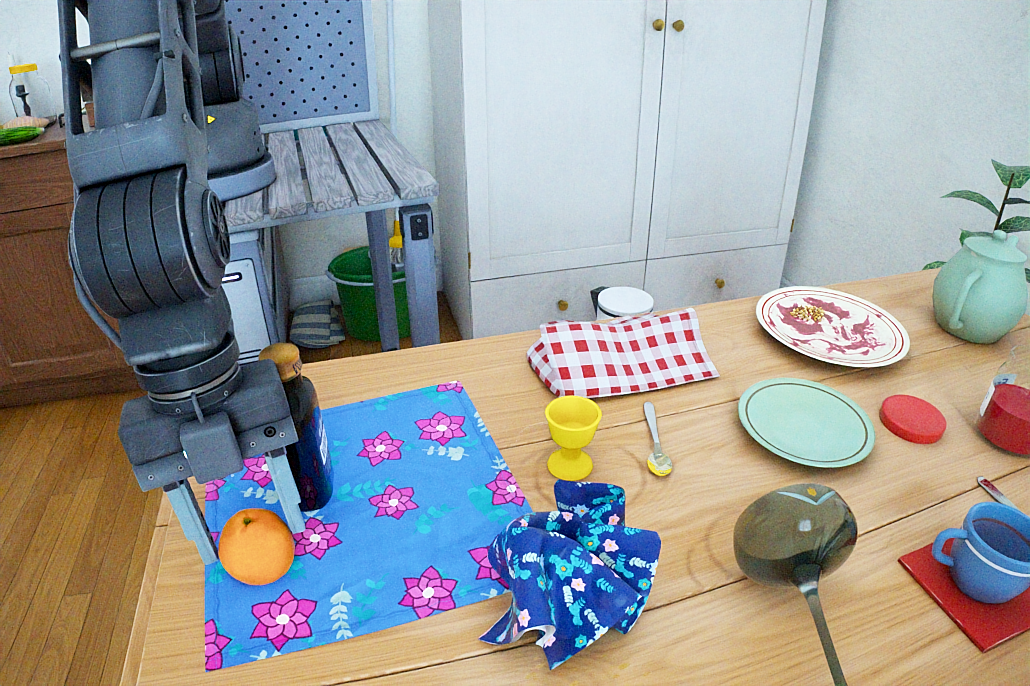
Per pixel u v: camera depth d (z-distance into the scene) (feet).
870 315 2.457
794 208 6.836
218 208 1.190
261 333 3.370
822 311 2.529
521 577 1.185
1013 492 1.590
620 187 6.141
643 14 5.339
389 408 2.035
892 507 1.582
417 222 3.342
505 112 5.467
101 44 1.051
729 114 6.064
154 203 1.021
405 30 6.611
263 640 1.270
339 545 1.526
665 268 6.736
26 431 5.577
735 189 6.522
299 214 3.044
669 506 1.642
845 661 1.193
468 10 4.921
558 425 1.647
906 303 2.661
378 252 5.226
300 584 1.413
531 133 5.628
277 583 1.411
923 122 5.126
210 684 1.166
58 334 5.608
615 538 1.323
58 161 4.875
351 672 1.216
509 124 5.531
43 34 5.508
